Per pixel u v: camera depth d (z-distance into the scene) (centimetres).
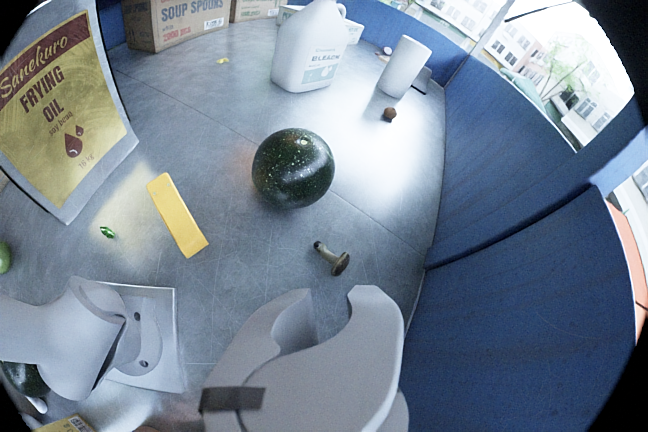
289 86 45.9
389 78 58.6
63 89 9.8
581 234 7.7
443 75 92.3
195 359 20.1
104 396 12.1
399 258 34.2
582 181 8.2
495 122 31.5
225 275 26.1
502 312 14.2
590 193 7.2
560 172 11.7
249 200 31.8
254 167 25.5
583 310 5.1
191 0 40.3
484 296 18.0
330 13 31.6
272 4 78.3
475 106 45.2
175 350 18.9
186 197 29.2
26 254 13.5
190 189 30.0
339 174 38.8
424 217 40.2
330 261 29.2
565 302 7.3
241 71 48.6
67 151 15.3
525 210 16.6
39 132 9.0
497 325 13.9
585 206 7.7
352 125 47.4
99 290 10.9
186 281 24.2
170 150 32.0
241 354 6.8
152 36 40.9
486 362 12.2
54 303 6.5
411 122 58.0
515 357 9.5
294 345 10.9
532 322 9.9
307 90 49.2
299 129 25.5
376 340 6.8
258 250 28.8
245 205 31.3
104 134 21.3
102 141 21.6
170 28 44.1
